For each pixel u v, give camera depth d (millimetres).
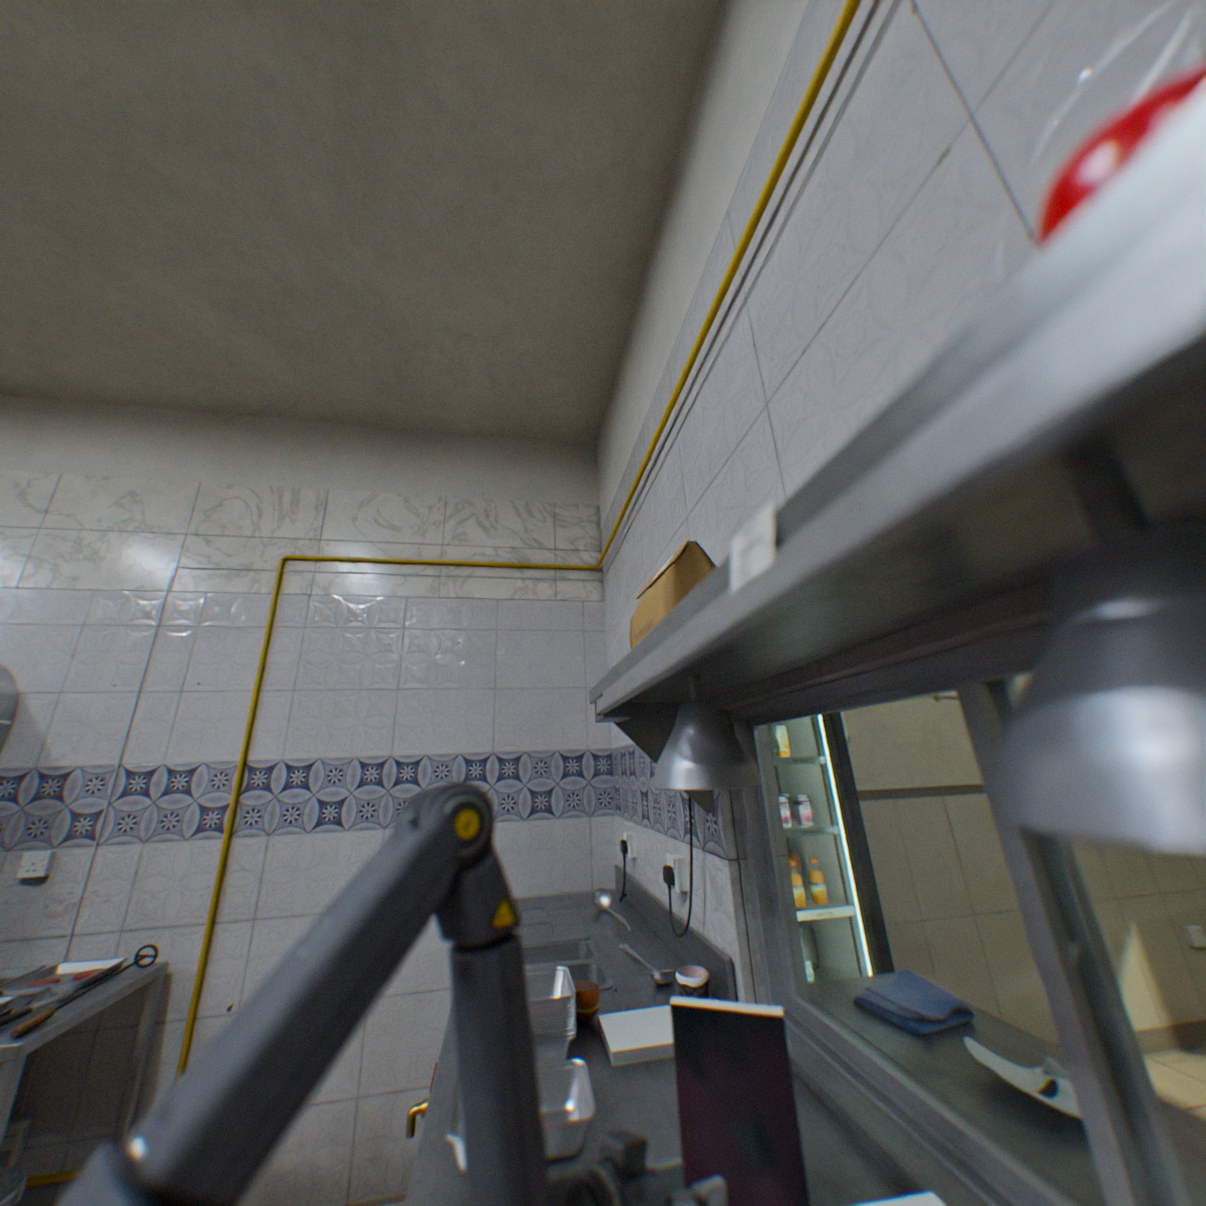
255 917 1835
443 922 407
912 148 612
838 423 740
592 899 1801
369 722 2138
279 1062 273
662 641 626
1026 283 189
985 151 516
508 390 2442
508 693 2288
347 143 1467
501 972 383
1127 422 232
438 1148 676
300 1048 281
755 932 1033
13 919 1714
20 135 1419
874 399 667
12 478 2220
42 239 1689
